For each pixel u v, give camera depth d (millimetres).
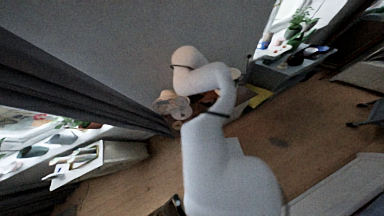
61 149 873
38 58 316
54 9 311
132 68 565
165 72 687
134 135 1356
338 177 863
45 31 336
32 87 319
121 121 678
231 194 129
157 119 865
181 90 236
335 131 1138
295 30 1009
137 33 449
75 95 407
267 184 127
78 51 411
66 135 822
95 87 447
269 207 118
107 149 923
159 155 1407
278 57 937
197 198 138
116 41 439
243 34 721
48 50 373
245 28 687
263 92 1125
